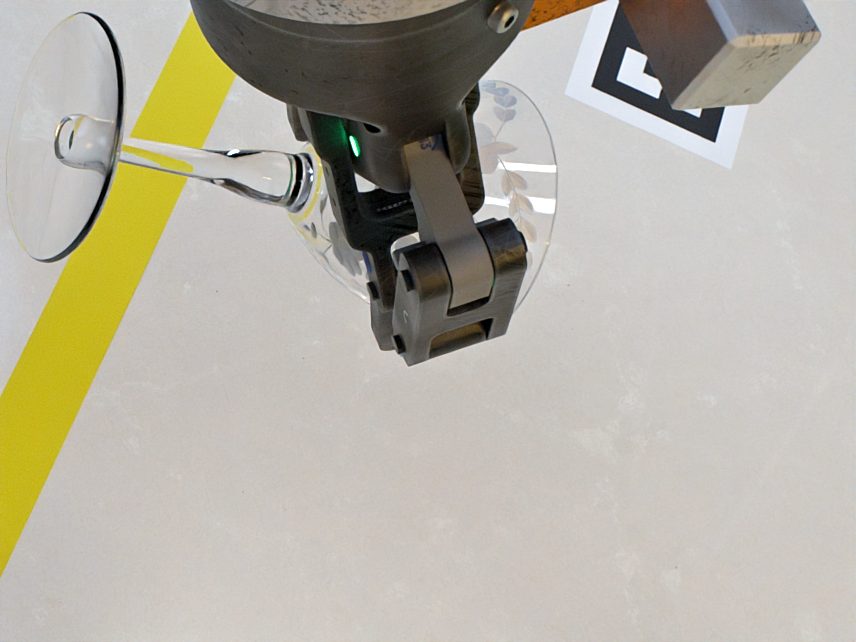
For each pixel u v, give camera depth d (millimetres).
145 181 753
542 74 822
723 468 754
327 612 690
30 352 709
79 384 708
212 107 776
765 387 776
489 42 375
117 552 682
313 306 745
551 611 710
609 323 773
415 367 743
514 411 744
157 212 748
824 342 792
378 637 690
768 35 387
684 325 780
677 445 754
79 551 679
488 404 743
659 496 742
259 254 750
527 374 753
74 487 689
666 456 751
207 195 757
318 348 737
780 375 780
